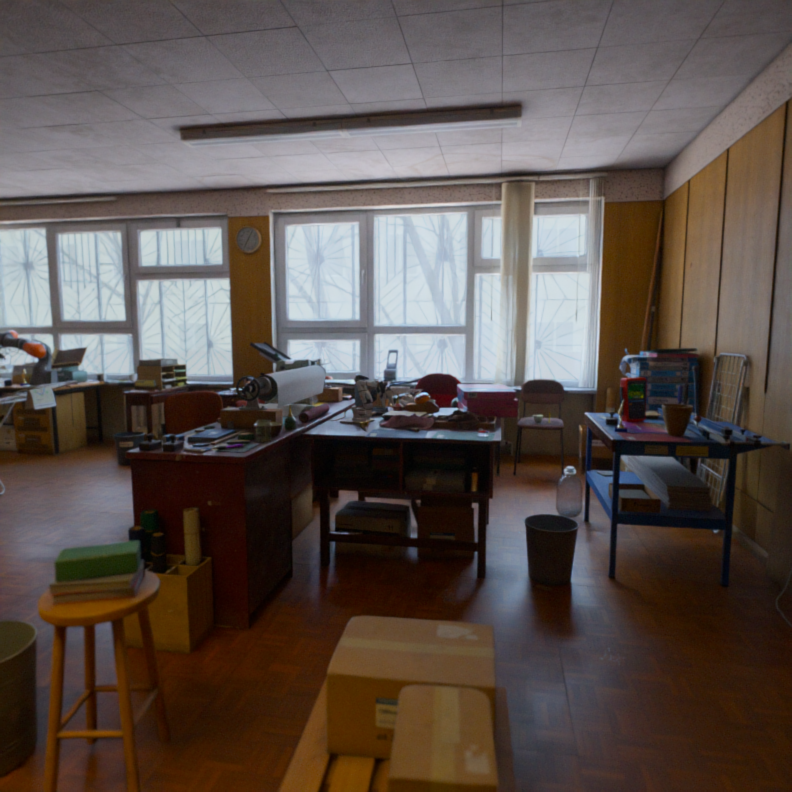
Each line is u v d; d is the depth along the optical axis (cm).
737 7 271.7
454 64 329.9
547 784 166.8
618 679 216.9
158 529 247.1
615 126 430.4
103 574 159.7
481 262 590.7
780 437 310.0
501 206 582.8
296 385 357.9
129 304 668.8
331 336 628.7
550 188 560.0
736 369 364.5
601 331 567.4
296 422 332.1
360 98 378.0
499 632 250.7
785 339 306.8
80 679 217.1
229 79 349.5
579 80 351.0
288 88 362.5
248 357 638.6
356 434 304.6
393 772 116.7
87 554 159.9
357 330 624.7
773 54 318.1
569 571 297.8
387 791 146.2
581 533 372.7
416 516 338.4
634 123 424.1
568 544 293.0
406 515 342.4
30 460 583.3
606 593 287.7
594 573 311.4
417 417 326.3
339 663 161.0
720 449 288.0
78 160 515.4
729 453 287.4
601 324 566.7
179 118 413.5
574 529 292.7
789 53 306.2
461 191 575.6
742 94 365.9
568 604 276.2
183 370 631.2
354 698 156.2
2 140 461.1
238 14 277.6
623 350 565.7
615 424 338.4
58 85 357.8
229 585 251.7
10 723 170.0
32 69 335.9
